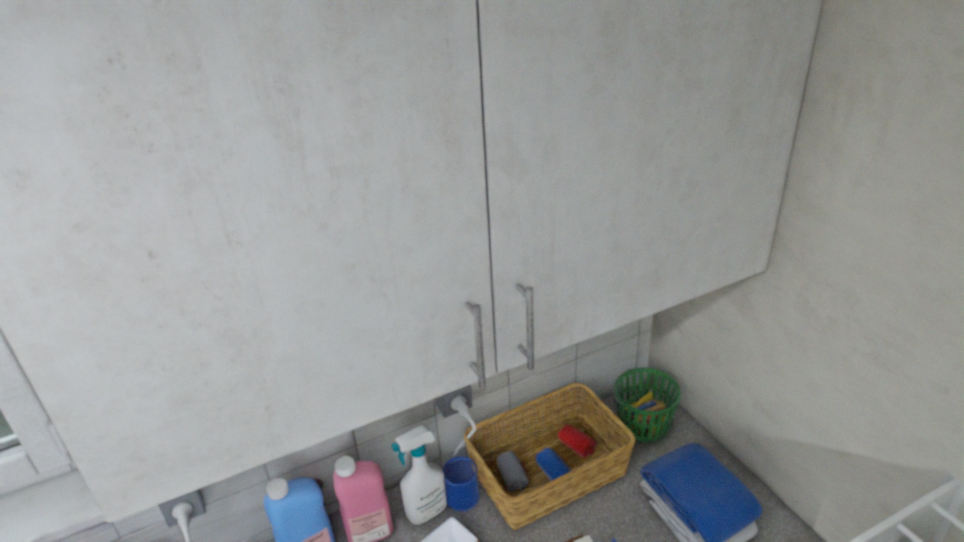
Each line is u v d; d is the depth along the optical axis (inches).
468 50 35.60
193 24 29.31
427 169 37.86
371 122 35.08
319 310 39.04
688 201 48.65
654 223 48.14
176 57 29.62
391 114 35.36
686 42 41.81
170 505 54.67
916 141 42.50
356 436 63.06
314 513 56.82
